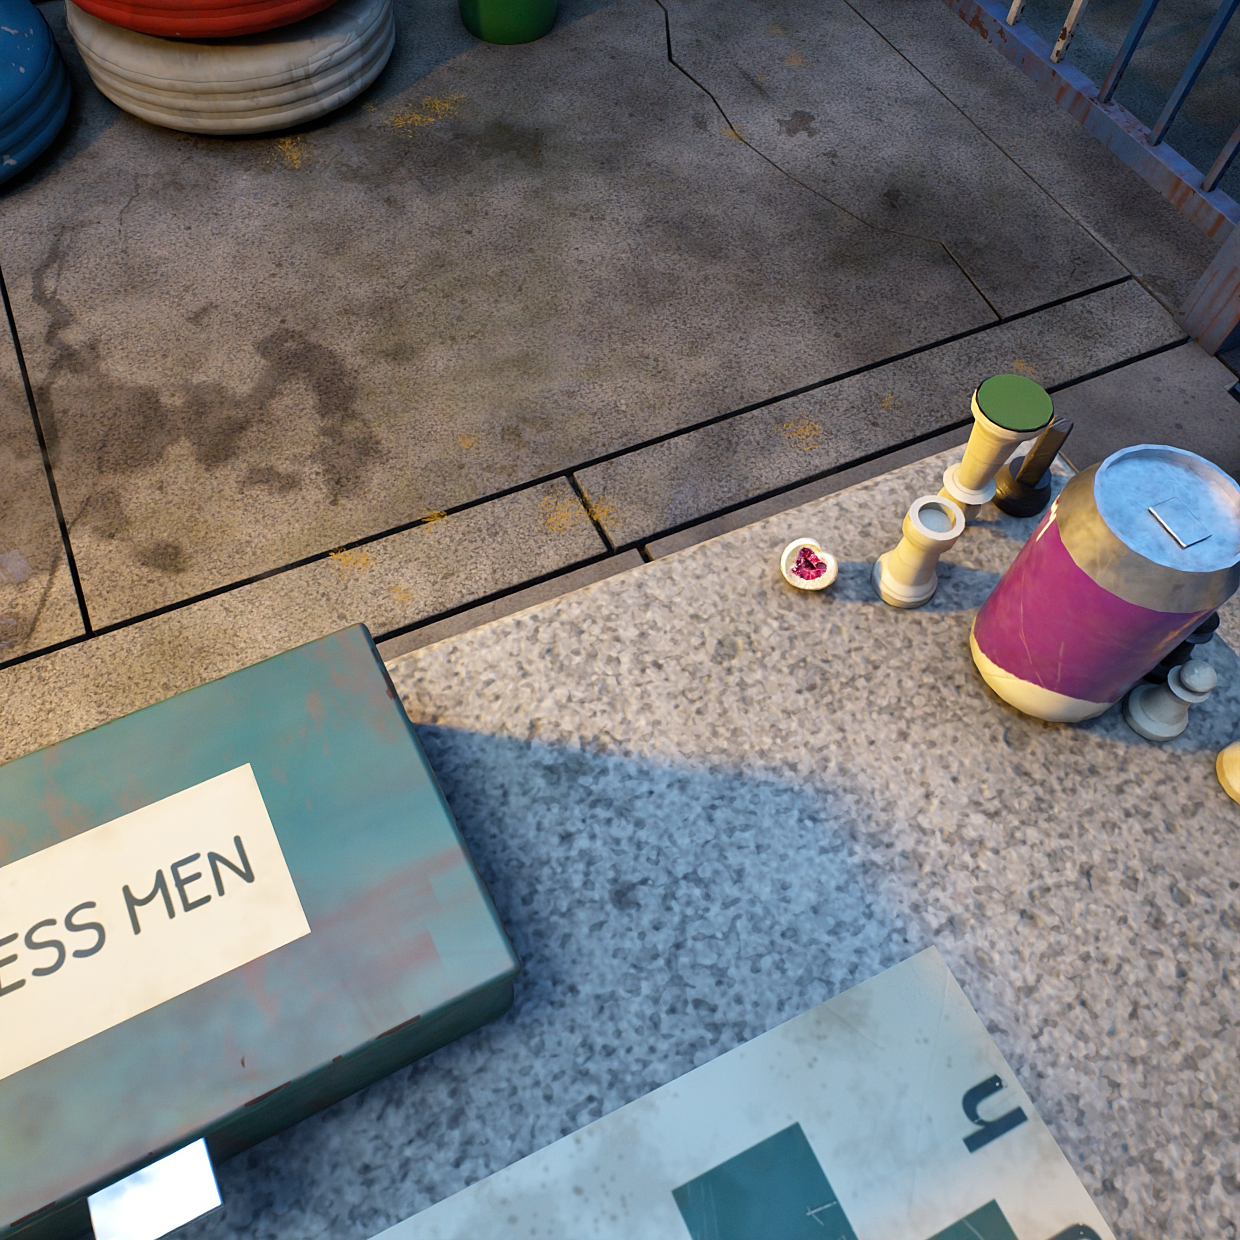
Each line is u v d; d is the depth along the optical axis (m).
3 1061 0.279
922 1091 0.351
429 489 1.378
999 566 0.466
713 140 1.797
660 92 1.866
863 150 1.797
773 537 0.470
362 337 1.520
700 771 0.409
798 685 0.431
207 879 0.306
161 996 0.289
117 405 1.436
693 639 0.441
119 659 1.230
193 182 1.690
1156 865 0.396
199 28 1.553
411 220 1.660
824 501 0.483
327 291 1.568
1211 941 0.381
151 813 0.316
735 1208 0.331
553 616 0.444
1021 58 1.717
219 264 1.591
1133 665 0.370
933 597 0.456
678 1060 0.353
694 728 0.419
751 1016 0.362
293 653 0.347
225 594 1.282
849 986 0.368
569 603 0.448
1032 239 1.688
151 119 1.702
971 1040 0.360
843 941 0.376
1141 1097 0.352
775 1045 0.357
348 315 1.543
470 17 1.904
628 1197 0.331
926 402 1.491
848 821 0.400
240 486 1.370
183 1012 0.287
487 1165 0.335
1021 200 1.740
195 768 0.325
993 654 0.410
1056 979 0.372
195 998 0.289
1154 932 0.382
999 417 0.403
